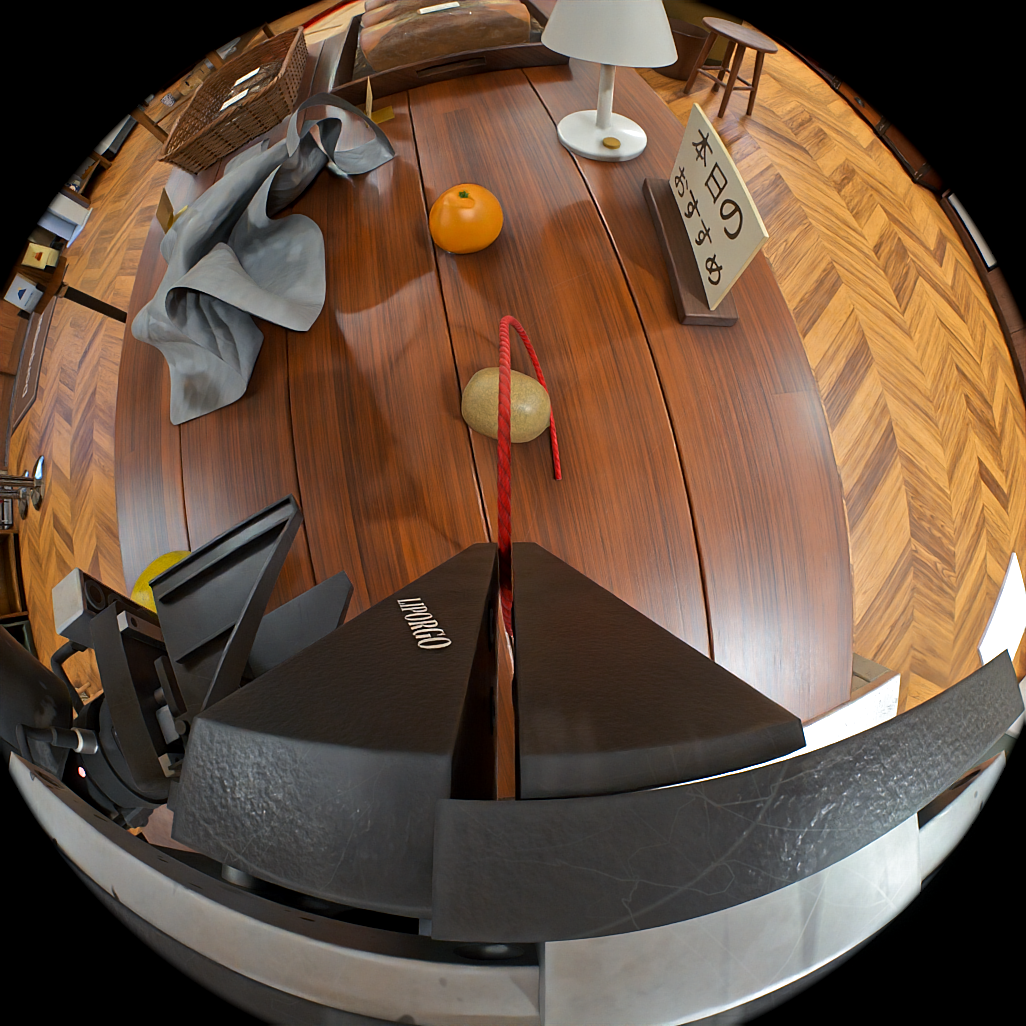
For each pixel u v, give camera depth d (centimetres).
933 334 83.0
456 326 25.2
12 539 123.7
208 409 27.0
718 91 89.5
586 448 24.4
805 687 22.8
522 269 24.7
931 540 85.3
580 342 24.4
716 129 90.9
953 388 82.4
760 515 23.3
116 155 135.6
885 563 88.0
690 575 23.8
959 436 82.6
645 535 24.1
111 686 9.3
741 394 23.3
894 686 24.0
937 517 84.9
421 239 25.4
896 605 87.3
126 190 124.7
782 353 22.9
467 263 25.1
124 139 137.3
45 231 115.1
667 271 23.7
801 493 22.9
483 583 6.5
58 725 8.0
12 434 135.0
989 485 80.1
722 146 13.7
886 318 86.2
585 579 6.8
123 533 28.6
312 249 26.2
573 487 24.5
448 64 24.8
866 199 84.0
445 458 25.2
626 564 24.2
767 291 22.9
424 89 25.6
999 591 78.6
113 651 9.9
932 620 84.9
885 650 87.6
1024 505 75.2
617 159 23.6
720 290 20.0
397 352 25.6
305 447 26.2
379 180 25.9
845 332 88.7
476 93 25.0
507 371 12.0
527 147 24.6
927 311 82.9
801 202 88.5
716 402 23.5
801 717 22.8
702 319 22.6
